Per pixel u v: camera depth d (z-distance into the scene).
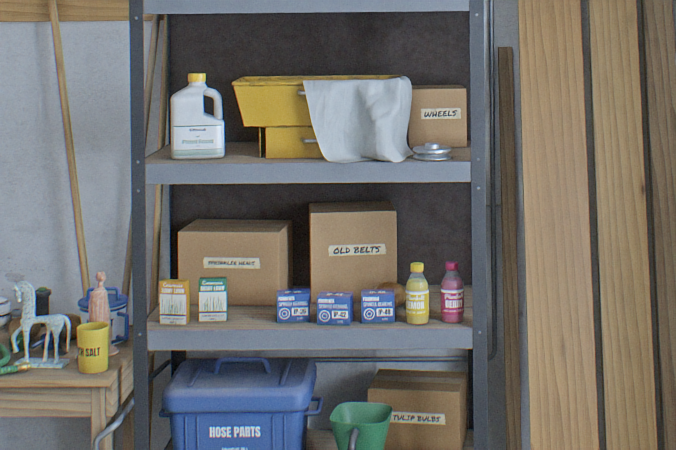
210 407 3.168
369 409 3.245
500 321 3.611
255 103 3.176
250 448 3.195
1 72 3.629
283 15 3.555
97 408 3.077
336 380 3.620
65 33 3.625
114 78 3.624
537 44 3.424
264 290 3.332
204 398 3.168
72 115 3.626
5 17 3.608
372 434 3.096
